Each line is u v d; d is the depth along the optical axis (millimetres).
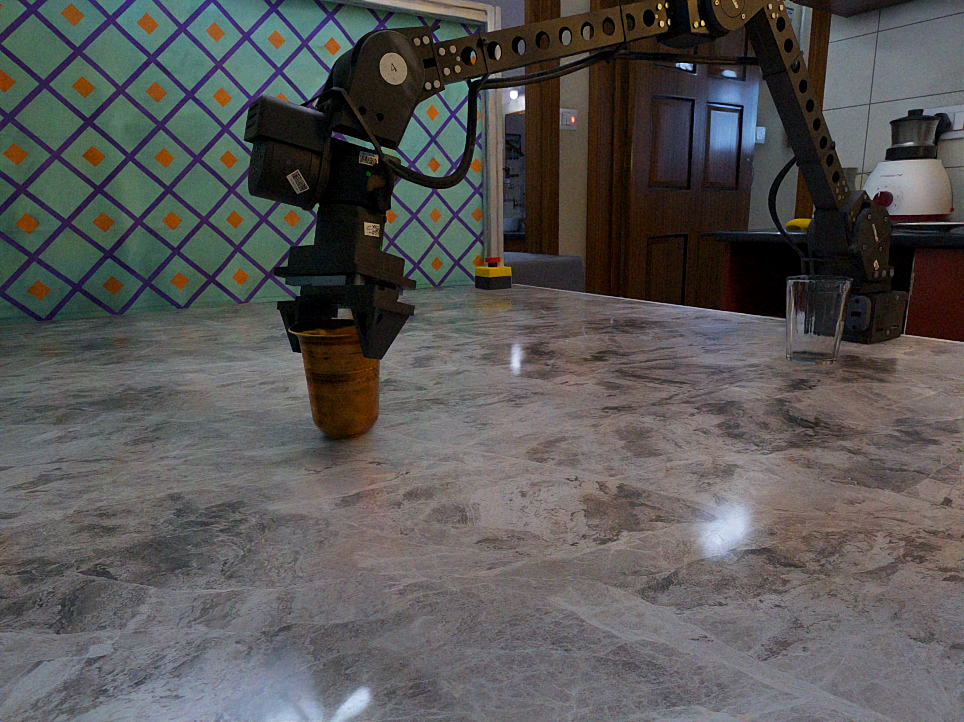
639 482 456
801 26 3667
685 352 870
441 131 1657
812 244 923
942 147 1826
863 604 311
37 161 1220
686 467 480
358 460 508
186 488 461
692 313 1197
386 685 263
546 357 857
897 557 351
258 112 487
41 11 1184
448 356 875
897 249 1949
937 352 839
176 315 1307
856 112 1999
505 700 254
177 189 1358
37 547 382
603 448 523
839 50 2014
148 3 1268
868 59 1950
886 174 1665
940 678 261
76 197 1268
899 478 453
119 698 259
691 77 3115
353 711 250
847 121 2024
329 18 1458
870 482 448
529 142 2939
